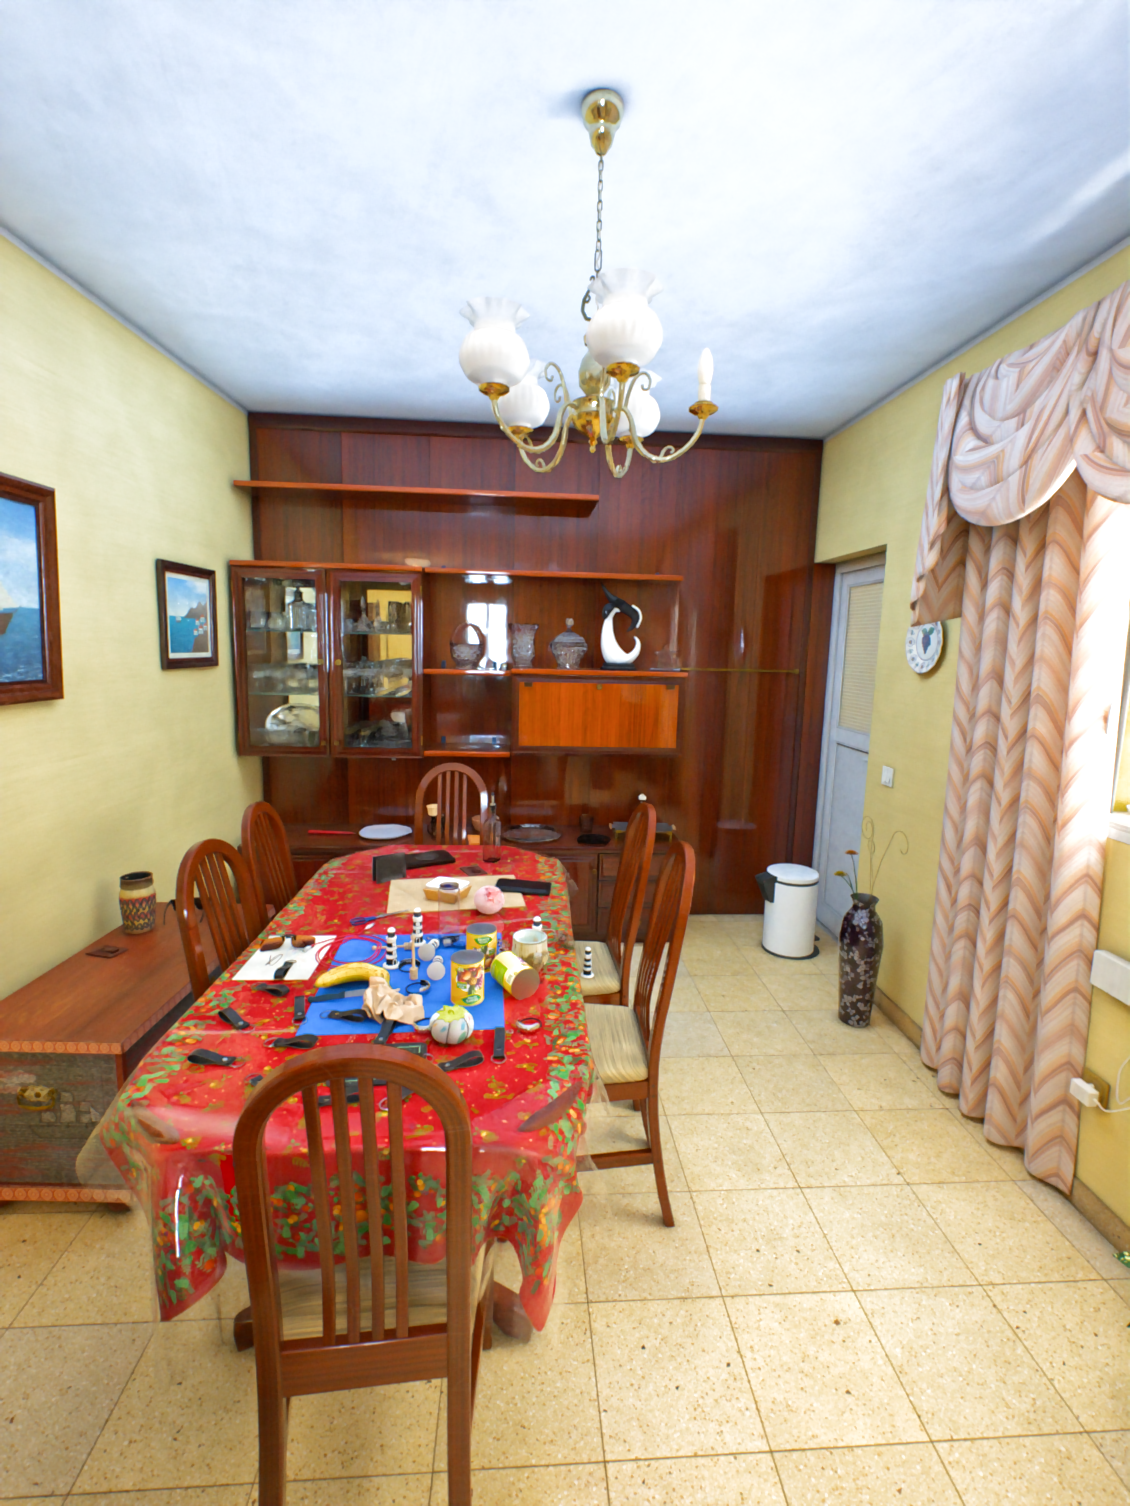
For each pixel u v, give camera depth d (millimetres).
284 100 1491
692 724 3975
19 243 2047
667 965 1806
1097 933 1964
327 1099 1229
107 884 2519
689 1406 1462
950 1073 2480
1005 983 2181
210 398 3183
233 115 1538
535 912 2129
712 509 3804
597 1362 1546
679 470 3762
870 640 3570
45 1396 1449
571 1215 1247
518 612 3813
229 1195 1128
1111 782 1906
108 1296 1671
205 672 3192
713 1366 1544
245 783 3634
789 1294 1721
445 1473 1333
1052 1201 2035
